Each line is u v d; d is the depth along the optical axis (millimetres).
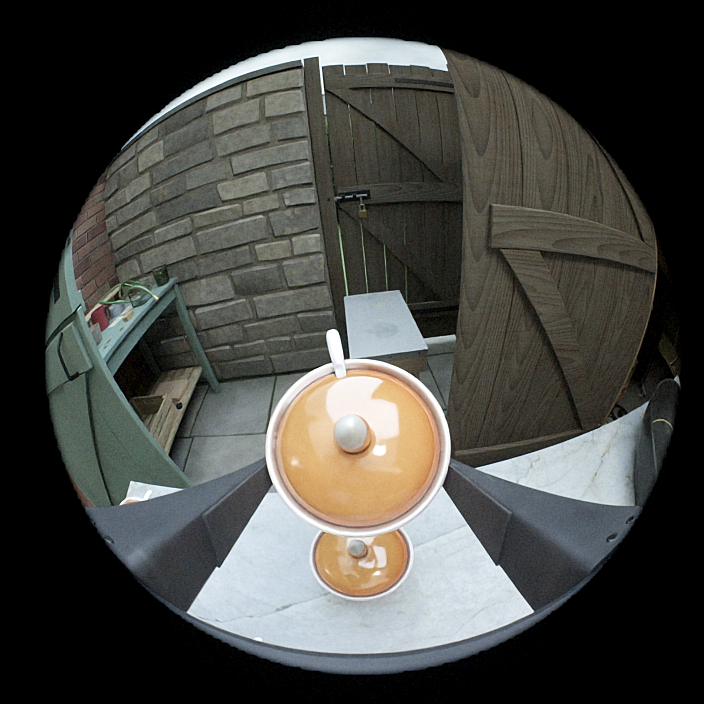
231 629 169
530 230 482
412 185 1268
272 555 269
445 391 1515
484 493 98
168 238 1165
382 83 907
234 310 1472
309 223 1257
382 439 136
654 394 262
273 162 1051
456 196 1311
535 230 480
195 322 1486
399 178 1261
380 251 1493
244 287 1406
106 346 741
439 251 1517
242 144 965
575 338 637
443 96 967
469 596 208
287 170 1088
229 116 852
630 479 249
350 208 1320
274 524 303
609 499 244
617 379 759
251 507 116
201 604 192
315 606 217
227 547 83
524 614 160
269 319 1545
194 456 1272
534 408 824
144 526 51
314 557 232
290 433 146
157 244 1182
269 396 1605
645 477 191
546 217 459
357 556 209
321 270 1394
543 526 60
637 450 255
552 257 530
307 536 290
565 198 441
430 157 1180
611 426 340
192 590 51
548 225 469
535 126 349
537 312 596
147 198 999
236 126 901
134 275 1235
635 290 546
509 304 609
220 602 204
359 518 128
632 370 1110
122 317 941
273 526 301
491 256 543
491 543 83
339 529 129
